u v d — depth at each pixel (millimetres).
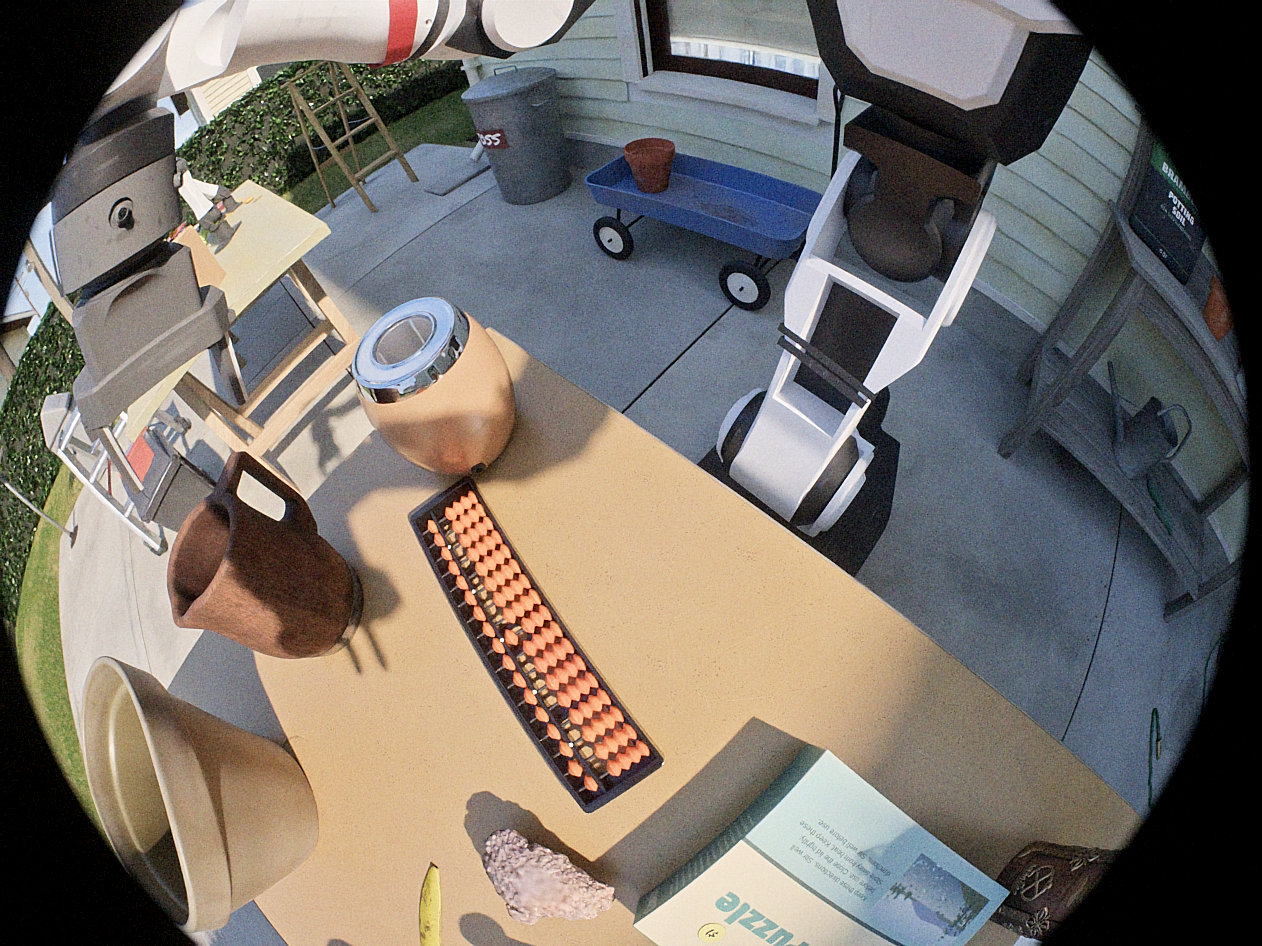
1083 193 630
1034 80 109
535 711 318
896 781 259
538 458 446
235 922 539
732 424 567
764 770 287
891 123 256
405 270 1965
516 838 249
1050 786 204
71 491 1896
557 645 342
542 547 400
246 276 812
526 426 467
